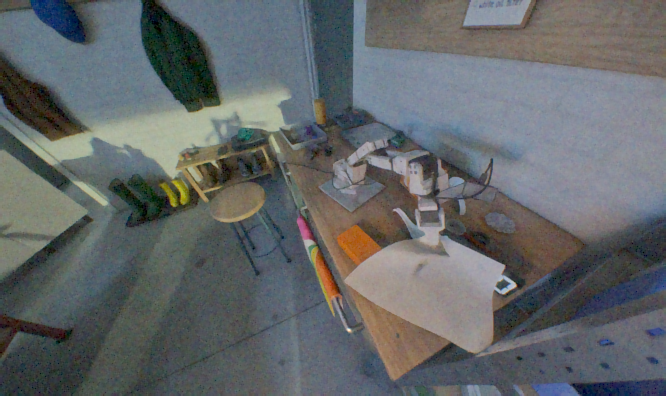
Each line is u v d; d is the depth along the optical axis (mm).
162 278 1375
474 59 542
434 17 587
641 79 312
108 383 952
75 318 1202
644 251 361
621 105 341
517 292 377
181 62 1393
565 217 470
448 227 501
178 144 1817
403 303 379
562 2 353
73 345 1088
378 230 517
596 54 338
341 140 928
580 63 359
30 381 969
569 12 350
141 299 1270
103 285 1364
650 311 120
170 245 1595
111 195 1851
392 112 944
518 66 460
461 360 338
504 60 481
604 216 406
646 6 277
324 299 1193
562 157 441
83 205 2102
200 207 1926
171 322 1153
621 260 361
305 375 934
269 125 2052
